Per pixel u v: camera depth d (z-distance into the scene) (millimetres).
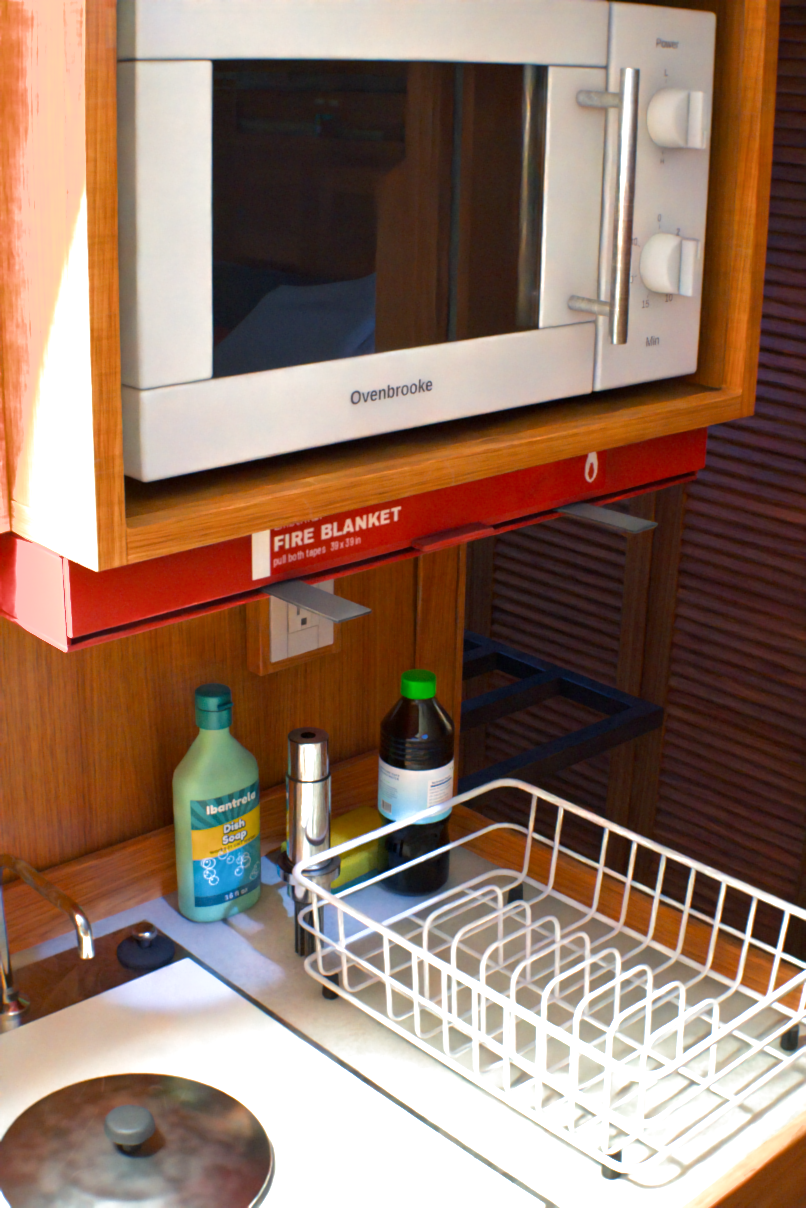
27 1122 977
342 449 888
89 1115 980
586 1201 952
